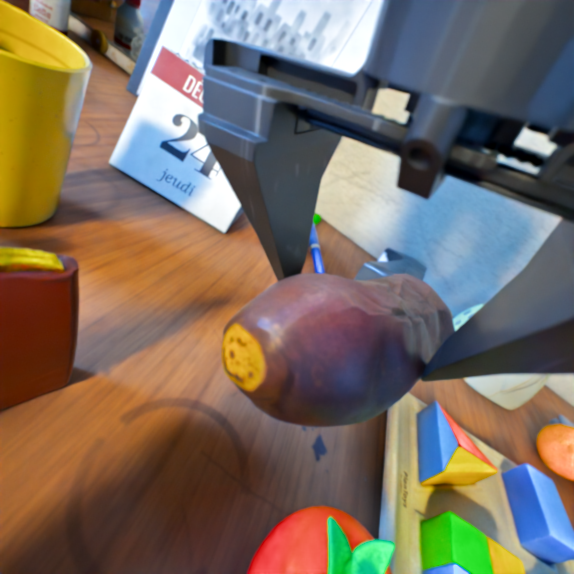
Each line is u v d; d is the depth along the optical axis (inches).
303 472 6.95
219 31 15.20
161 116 10.70
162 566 4.68
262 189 3.91
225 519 5.53
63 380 5.32
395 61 2.52
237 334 3.73
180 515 5.23
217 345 8.13
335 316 3.68
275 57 3.86
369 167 17.79
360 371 3.69
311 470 7.08
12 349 4.03
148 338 7.20
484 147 3.53
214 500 5.64
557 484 12.36
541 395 18.35
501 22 2.00
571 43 1.97
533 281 3.59
